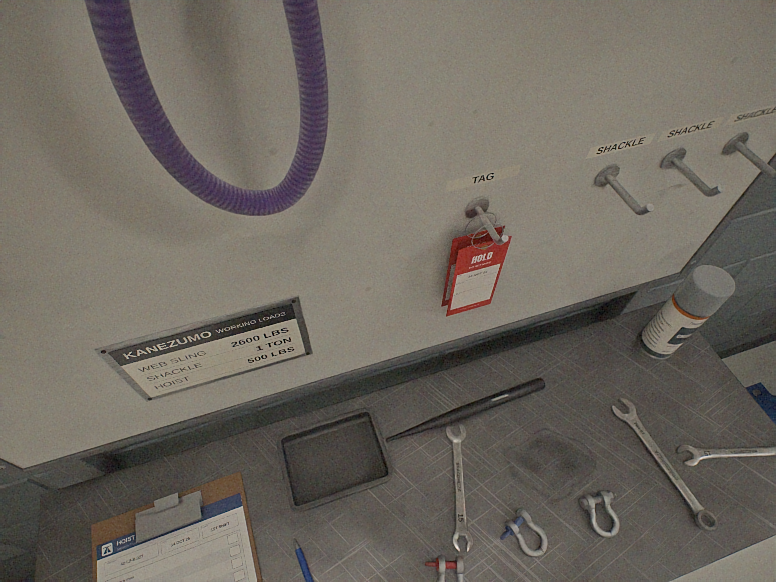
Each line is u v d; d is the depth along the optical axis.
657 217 0.738
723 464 0.798
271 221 0.492
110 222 0.432
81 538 0.734
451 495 0.770
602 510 0.757
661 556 0.720
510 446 0.815
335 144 0.444
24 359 0.535
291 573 0.707
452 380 0.885
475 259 0.602
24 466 0.714
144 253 0.472
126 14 0.266
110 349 0.566
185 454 0.807
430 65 0.412
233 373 0.694
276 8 0.338
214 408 0.762
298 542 0.731
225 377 0.697
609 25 0.438
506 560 0.717
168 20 0.323
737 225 1.007
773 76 0.567
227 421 0.960
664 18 0.451
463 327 0.819
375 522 0.747
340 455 0.801
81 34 0.313
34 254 0.432
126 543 0.727
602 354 0.916
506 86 0.454
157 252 0.476
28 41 0.307
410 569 0.710
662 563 0.715
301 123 0.369
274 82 0.379
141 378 0.631
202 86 0.364
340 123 0.428
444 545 0.728
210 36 0.339
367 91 0.412
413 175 0.506
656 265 0.873
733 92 0.566
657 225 0.758
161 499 0.754
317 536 0.736
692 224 0.793
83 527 0.743
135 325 0.550
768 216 1.021
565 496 0.769
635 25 0.447
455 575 0.706
